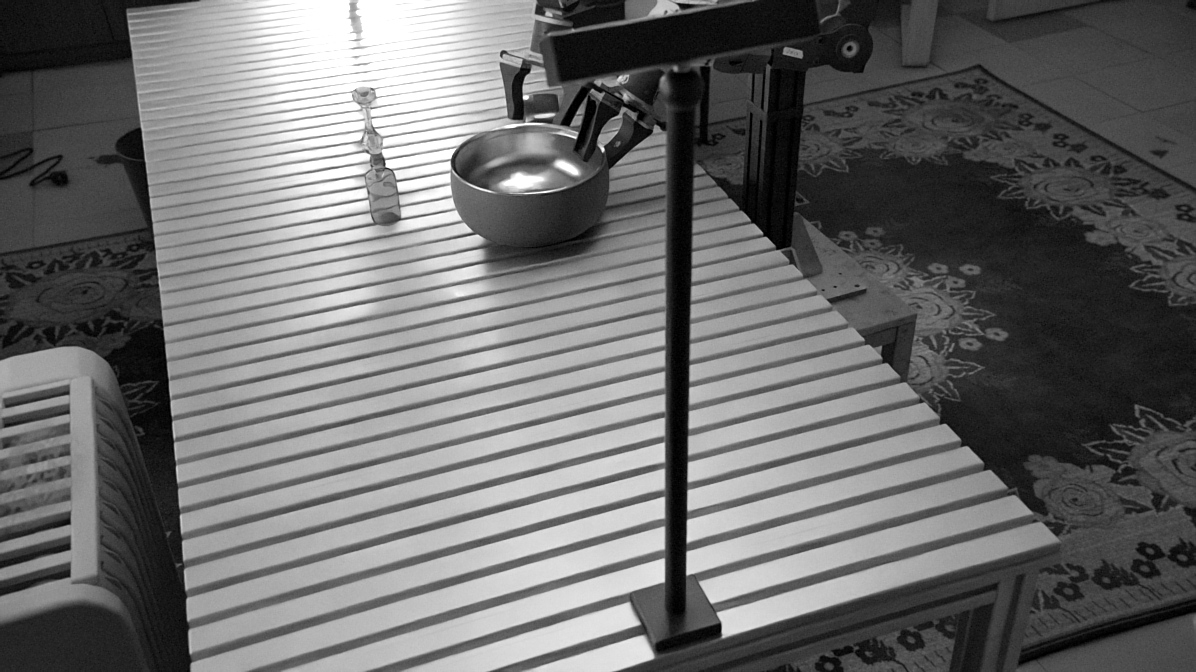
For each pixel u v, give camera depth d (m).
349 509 1.124
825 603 1.012
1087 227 2.981
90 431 1.446
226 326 1.383
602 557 1.062
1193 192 3.101
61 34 3.917
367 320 1.395
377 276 1.465
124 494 1.444
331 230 1.563
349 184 1.666
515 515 1.109
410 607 1.022
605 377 1.281
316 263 1.498
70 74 3.966
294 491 1.147
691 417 1.220
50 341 2.708
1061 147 3.336
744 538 1.077
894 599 1.031
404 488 1.145
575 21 2.692
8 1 3.821
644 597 1.007
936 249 2.922
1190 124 3.426
